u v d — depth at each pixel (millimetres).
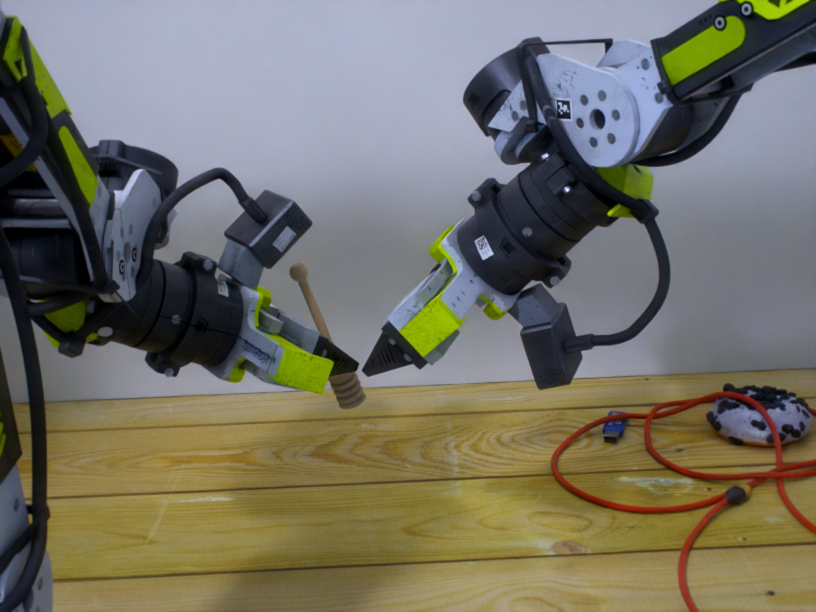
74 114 1153
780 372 1266
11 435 611
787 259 1234
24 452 1143
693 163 1198
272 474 1093
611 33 1155
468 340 1244
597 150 751
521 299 846
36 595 639
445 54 1153
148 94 1151
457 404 1215
